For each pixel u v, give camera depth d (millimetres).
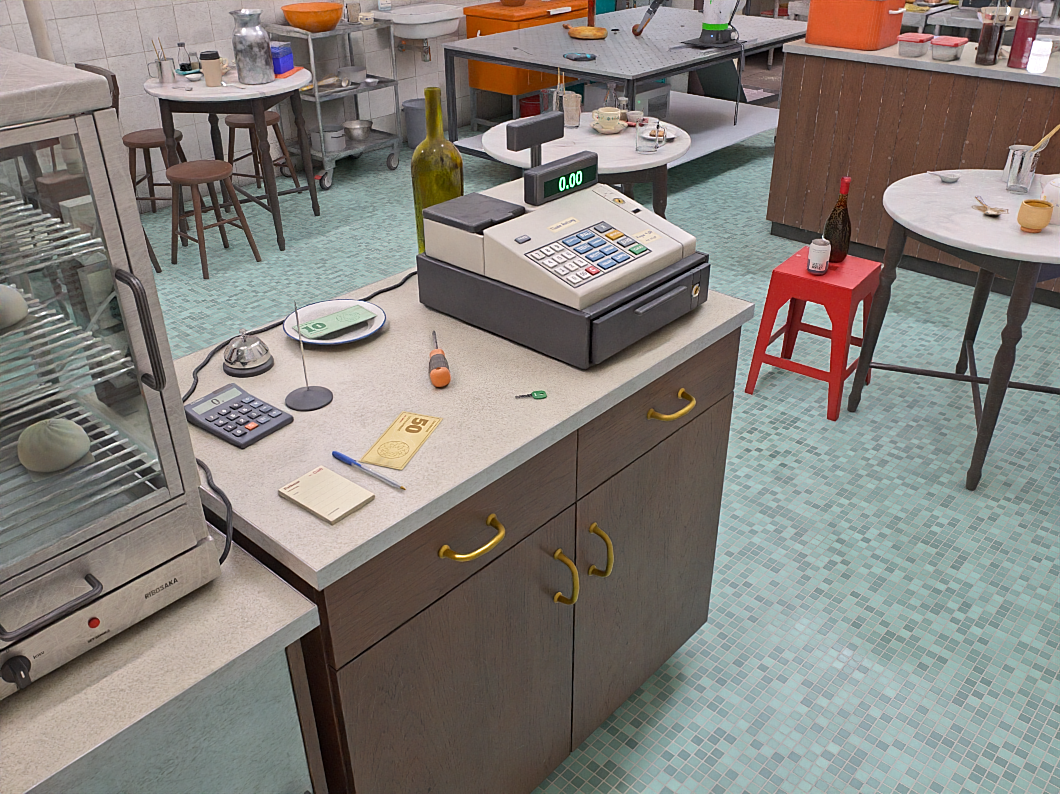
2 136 816
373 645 1271
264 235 4669
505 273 1583
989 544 2534
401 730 1387
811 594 2371
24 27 4262
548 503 1481
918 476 2812
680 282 1636
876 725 2014
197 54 4911
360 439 1368
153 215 4949
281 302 3963
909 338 3607
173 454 1058
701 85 7027
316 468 1290
